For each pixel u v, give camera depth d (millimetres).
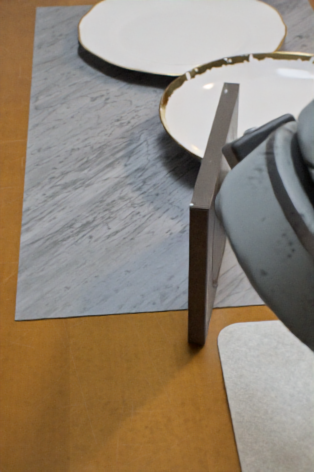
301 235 250
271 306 258
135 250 787
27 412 641
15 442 619
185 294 740
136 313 724
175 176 881
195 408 643
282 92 979
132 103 1000
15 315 721
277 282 256
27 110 991
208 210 608
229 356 680
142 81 1042
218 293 741
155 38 1117
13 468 602
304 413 635
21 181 878
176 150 920
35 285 750
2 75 1059
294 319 256
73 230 811
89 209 837
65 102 1002
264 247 257
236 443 617
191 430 626
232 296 738
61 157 910
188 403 646
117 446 616
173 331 707
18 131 955
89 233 808
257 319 717
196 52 1085
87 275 760
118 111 985
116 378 667
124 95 1015
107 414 639
